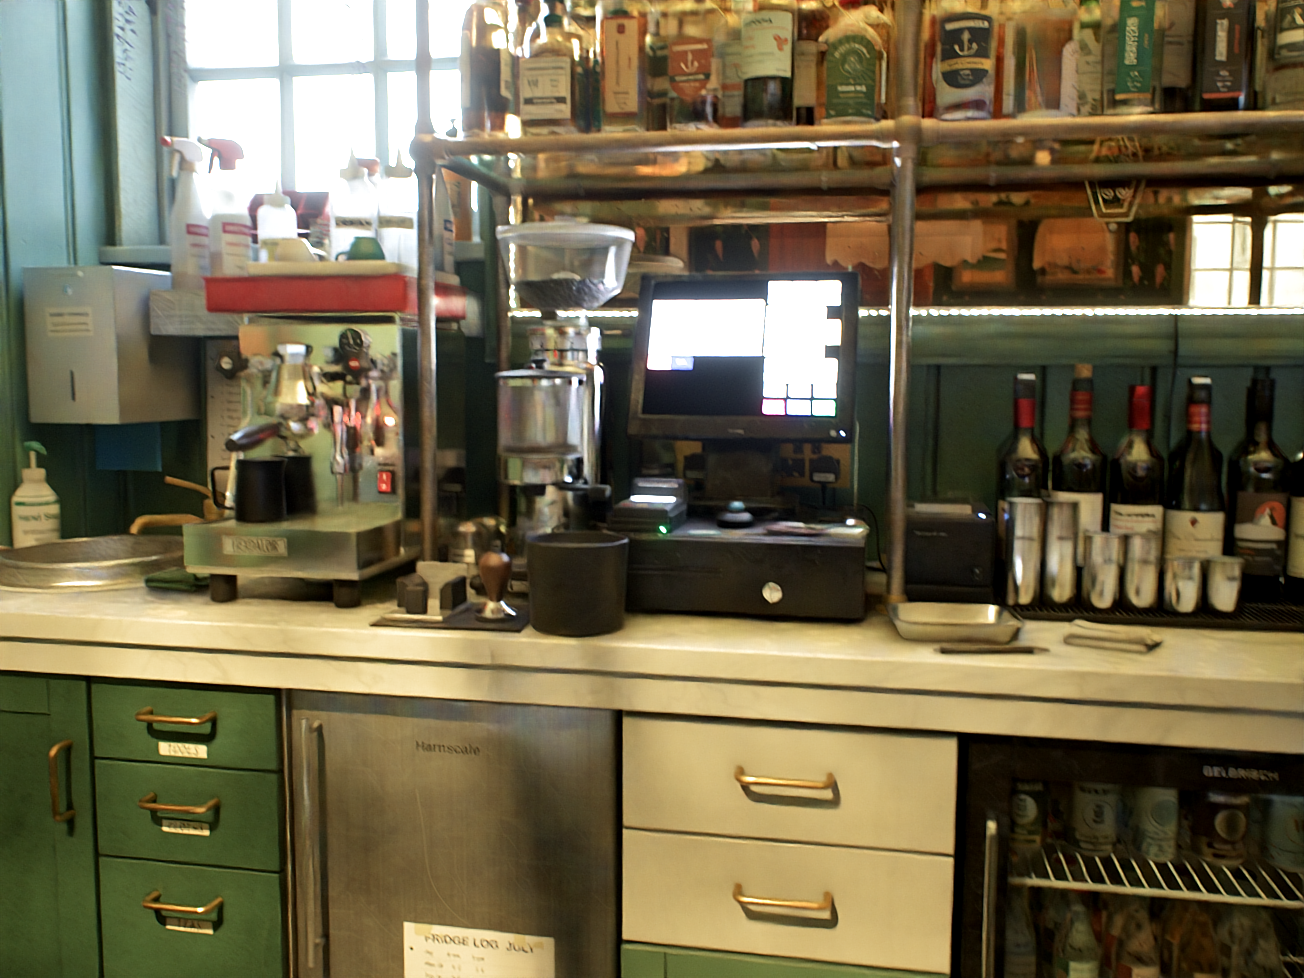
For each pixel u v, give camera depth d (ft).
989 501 6.300
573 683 4.535
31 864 5.184
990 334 6.115
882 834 4.414
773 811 4.489
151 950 5.105
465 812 4.833
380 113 7.265
